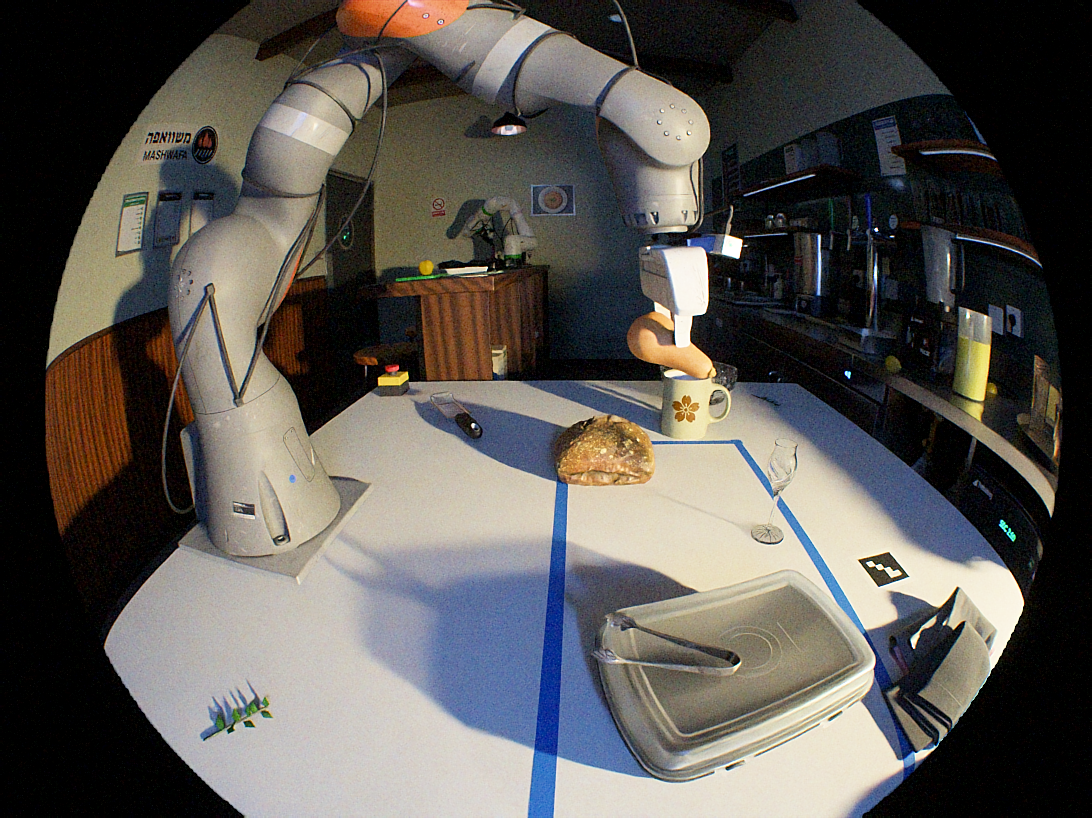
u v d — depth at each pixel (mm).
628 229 4239
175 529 1640
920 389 760
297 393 3044
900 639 312
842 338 1198
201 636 339
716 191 3911
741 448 852
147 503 1440
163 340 1595
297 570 476
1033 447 364
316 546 530
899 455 998
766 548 539
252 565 470
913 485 639
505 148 4015
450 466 807
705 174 3998
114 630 248
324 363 3453
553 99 414
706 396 887
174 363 1703
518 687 356
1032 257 379
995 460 579
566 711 329
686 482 732
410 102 3822
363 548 559
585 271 4395
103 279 1018
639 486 726
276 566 477
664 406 919
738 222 3438
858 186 1608
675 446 874
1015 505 406
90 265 862
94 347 1029
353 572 507
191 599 392
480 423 1017
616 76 381
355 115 437
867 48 965
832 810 151
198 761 151
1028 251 396
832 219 1512
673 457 827
